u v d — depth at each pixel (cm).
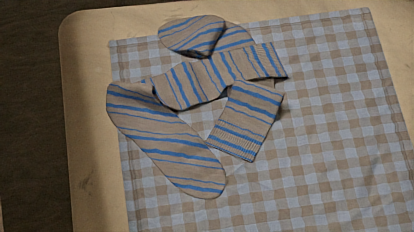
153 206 89.2
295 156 92.6
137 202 89.5
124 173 91.4
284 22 102.7
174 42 100.6
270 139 93.7
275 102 94.3
